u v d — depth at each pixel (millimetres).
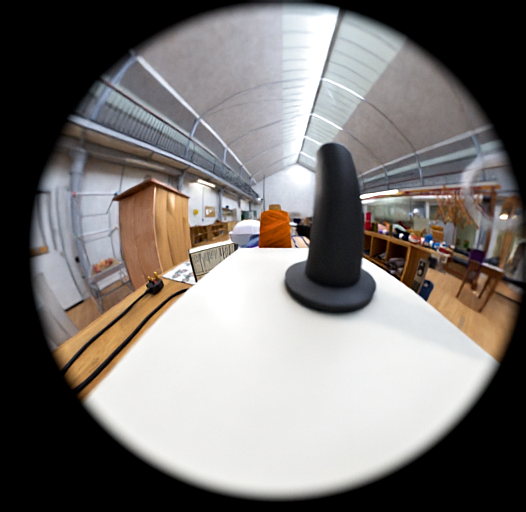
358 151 5752
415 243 559
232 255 188
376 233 1212
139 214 378
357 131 3723
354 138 4551
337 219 70
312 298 70
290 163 13988
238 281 108
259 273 127
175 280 234
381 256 1236
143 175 1140
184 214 1048
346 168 60
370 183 9674
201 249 208
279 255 188
